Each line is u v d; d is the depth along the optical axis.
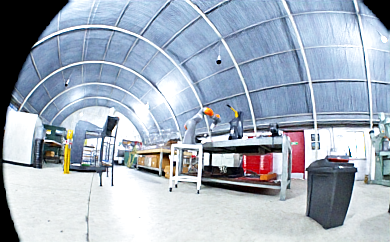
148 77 5.554
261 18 2.123
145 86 6.272
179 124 7.673
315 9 1.050
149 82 5.788
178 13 2.244
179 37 3.290
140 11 1.757
